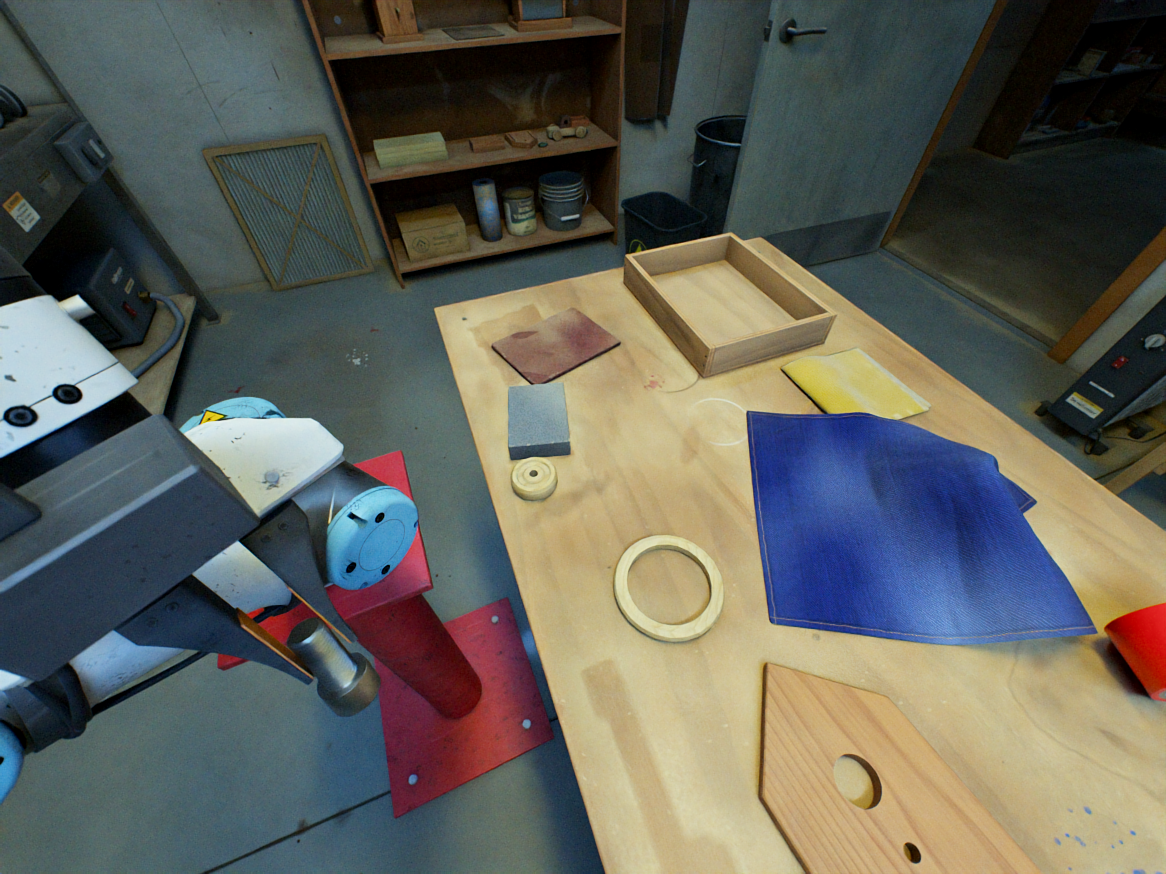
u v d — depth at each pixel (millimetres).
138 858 961
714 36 2413
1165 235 1555
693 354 630
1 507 126
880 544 458
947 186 3112
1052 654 392
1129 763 342
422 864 948
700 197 2293
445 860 951
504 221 2649
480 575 1355
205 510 146
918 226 2742
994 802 329
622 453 542
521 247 2458
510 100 2281
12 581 119
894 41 1771
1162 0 2918
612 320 716
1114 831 318
